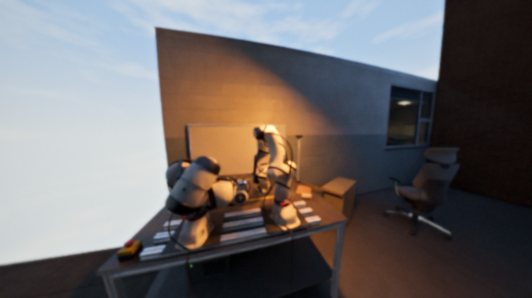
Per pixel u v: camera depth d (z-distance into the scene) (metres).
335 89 2.268
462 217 1.878
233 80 1.801
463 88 2.674
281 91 2.007
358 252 1.405
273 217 0.834
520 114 2.058
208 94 1.737
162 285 0.920
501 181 2.267
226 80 1.776
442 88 2.991
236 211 0.989
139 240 0.637
